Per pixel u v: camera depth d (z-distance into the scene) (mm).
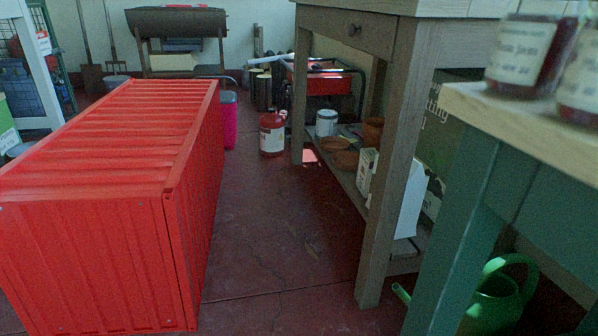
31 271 782
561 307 900
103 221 733
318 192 1600
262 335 923
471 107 368
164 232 750
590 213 281
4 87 1962
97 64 2970
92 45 3026
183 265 804
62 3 2827
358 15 855
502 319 817
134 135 1026
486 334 837
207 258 1157
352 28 836
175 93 1417
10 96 1972
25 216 697
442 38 636
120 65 3157
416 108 695
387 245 886
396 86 699
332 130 1617
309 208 1478
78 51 3025
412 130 720
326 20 1113
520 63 334
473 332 843
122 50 3098
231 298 1034
